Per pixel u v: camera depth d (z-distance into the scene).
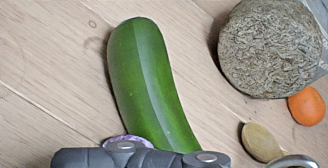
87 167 0.164
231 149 0.418
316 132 0.563
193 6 0.502
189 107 0.406
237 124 0.445
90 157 0.165
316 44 0.411
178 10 0.476
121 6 0.411
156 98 0.314
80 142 0.304
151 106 0.312
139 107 0.314
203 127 0.405
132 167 0.162
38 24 0.330
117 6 0.407
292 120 0.531
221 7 0.548
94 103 0.331
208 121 0.415
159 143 0.310
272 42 0.422
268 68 0.441
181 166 0.155
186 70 0.431
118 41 0.323
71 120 0.308
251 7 0.423
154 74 0.317
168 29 0.445
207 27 0.500
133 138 0.299
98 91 0.339
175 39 0.444
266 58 0.435
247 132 0.438
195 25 0.484
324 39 0.513
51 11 0.346
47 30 0.334
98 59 0.357
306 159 0.329
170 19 0.456
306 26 0.409
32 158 0.271
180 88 0.411
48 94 0.305
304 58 0.421
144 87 0.314
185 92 0.413
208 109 0.424
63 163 0.163
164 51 0.331
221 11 0.543
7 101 0.279
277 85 0.448
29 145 0.275
